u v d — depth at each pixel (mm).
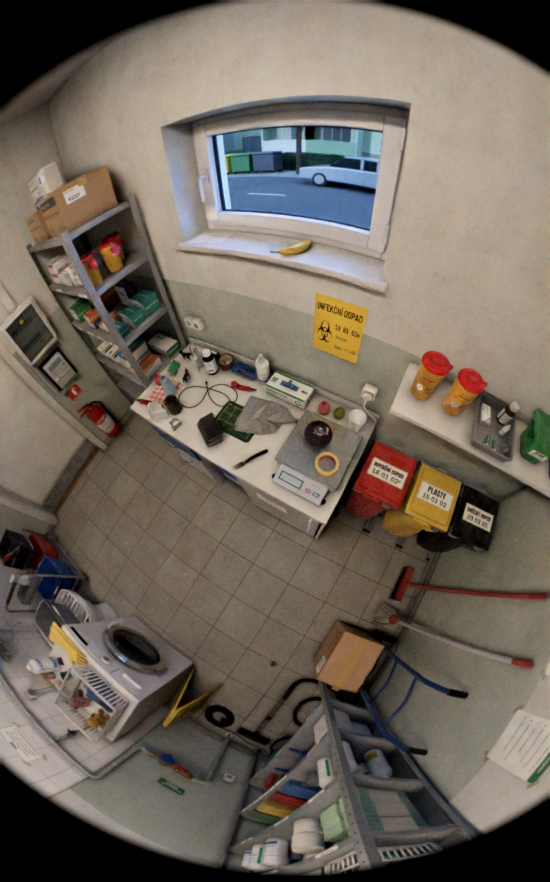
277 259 845
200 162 695
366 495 1302
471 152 294
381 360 1062
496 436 822
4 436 1282
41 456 1700
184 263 1102
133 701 711
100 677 732
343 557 1884
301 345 1235
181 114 401
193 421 1395
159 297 1439
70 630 868
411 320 835
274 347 1345
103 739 506
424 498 1273
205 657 1494
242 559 1879
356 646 1244
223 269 1043
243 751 1019
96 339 1733
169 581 1770
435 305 738
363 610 1686
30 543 1387
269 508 1815
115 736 548
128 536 1921
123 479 2163
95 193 626
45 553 1488
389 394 1199
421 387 840
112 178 708
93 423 2057
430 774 332
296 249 823
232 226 983
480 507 1234
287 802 400
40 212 580
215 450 1315
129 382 2097
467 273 590
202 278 1146
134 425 2433
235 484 2161
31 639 835
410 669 856
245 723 1215
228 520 2020
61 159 551
